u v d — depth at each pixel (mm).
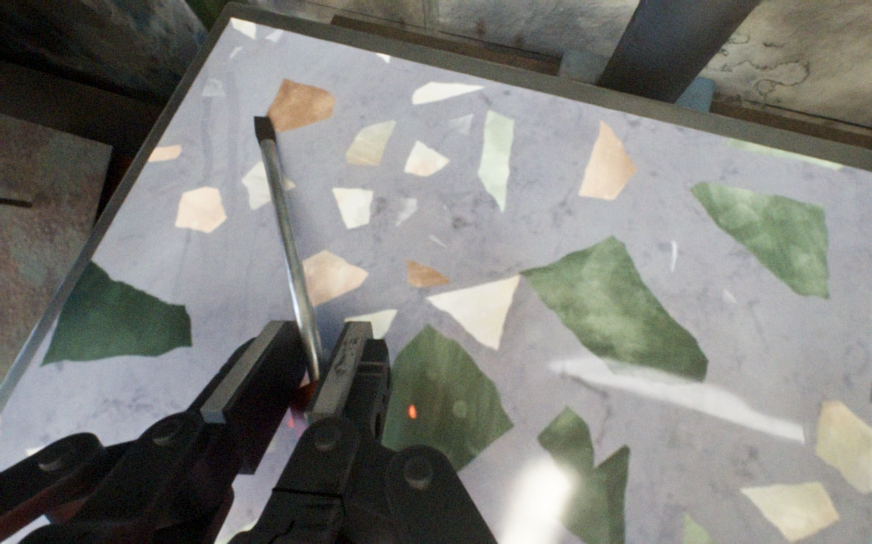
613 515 109
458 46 291
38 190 437
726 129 138
